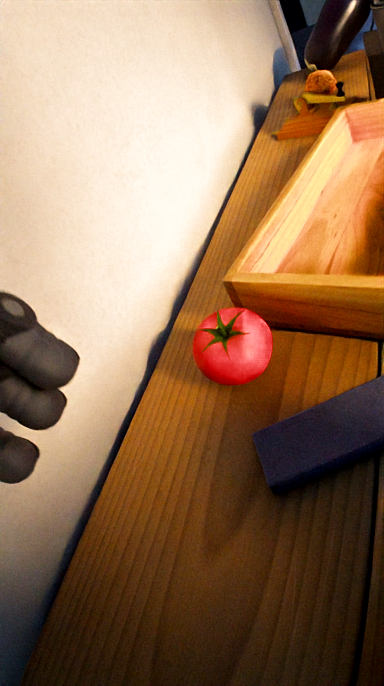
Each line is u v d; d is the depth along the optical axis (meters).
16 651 0.217
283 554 0.190
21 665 0.218
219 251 0.419
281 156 0.516
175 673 0.171
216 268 0.398
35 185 0.260
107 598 0.213
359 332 0.252
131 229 0.349
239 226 0.436
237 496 0.223
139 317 0.351
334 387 0.243
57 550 0.256
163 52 0.415
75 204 0.292
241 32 0.652
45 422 0.106
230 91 0.580
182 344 0.340
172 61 0.431
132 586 0.212
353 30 0.627
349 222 0.332
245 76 0.647
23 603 0.227
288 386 0.259
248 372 0.251
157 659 0.179
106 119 0.327
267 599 0.178
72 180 0.290
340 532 0.185
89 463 0.288
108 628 0.200
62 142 0.282
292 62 0.946
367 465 0.201
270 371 0.275
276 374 0.271
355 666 0.145
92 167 0.310
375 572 0.165
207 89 0.508
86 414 0.289
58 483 0.262
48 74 0.271
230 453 0.245
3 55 0.237
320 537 0.187
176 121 0.431
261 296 0.277
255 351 0.248
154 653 0.182
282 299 0.267
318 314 0.259
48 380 0.095
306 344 0.277
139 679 0.175
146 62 0.385
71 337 0.281
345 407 0.225
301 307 0.263
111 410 0.313
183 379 0.309
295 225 0.347
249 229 0.422
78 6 0.299
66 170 0.285
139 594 0.207
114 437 0.314
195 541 0.215
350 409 0.222
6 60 0.239
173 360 0.331
